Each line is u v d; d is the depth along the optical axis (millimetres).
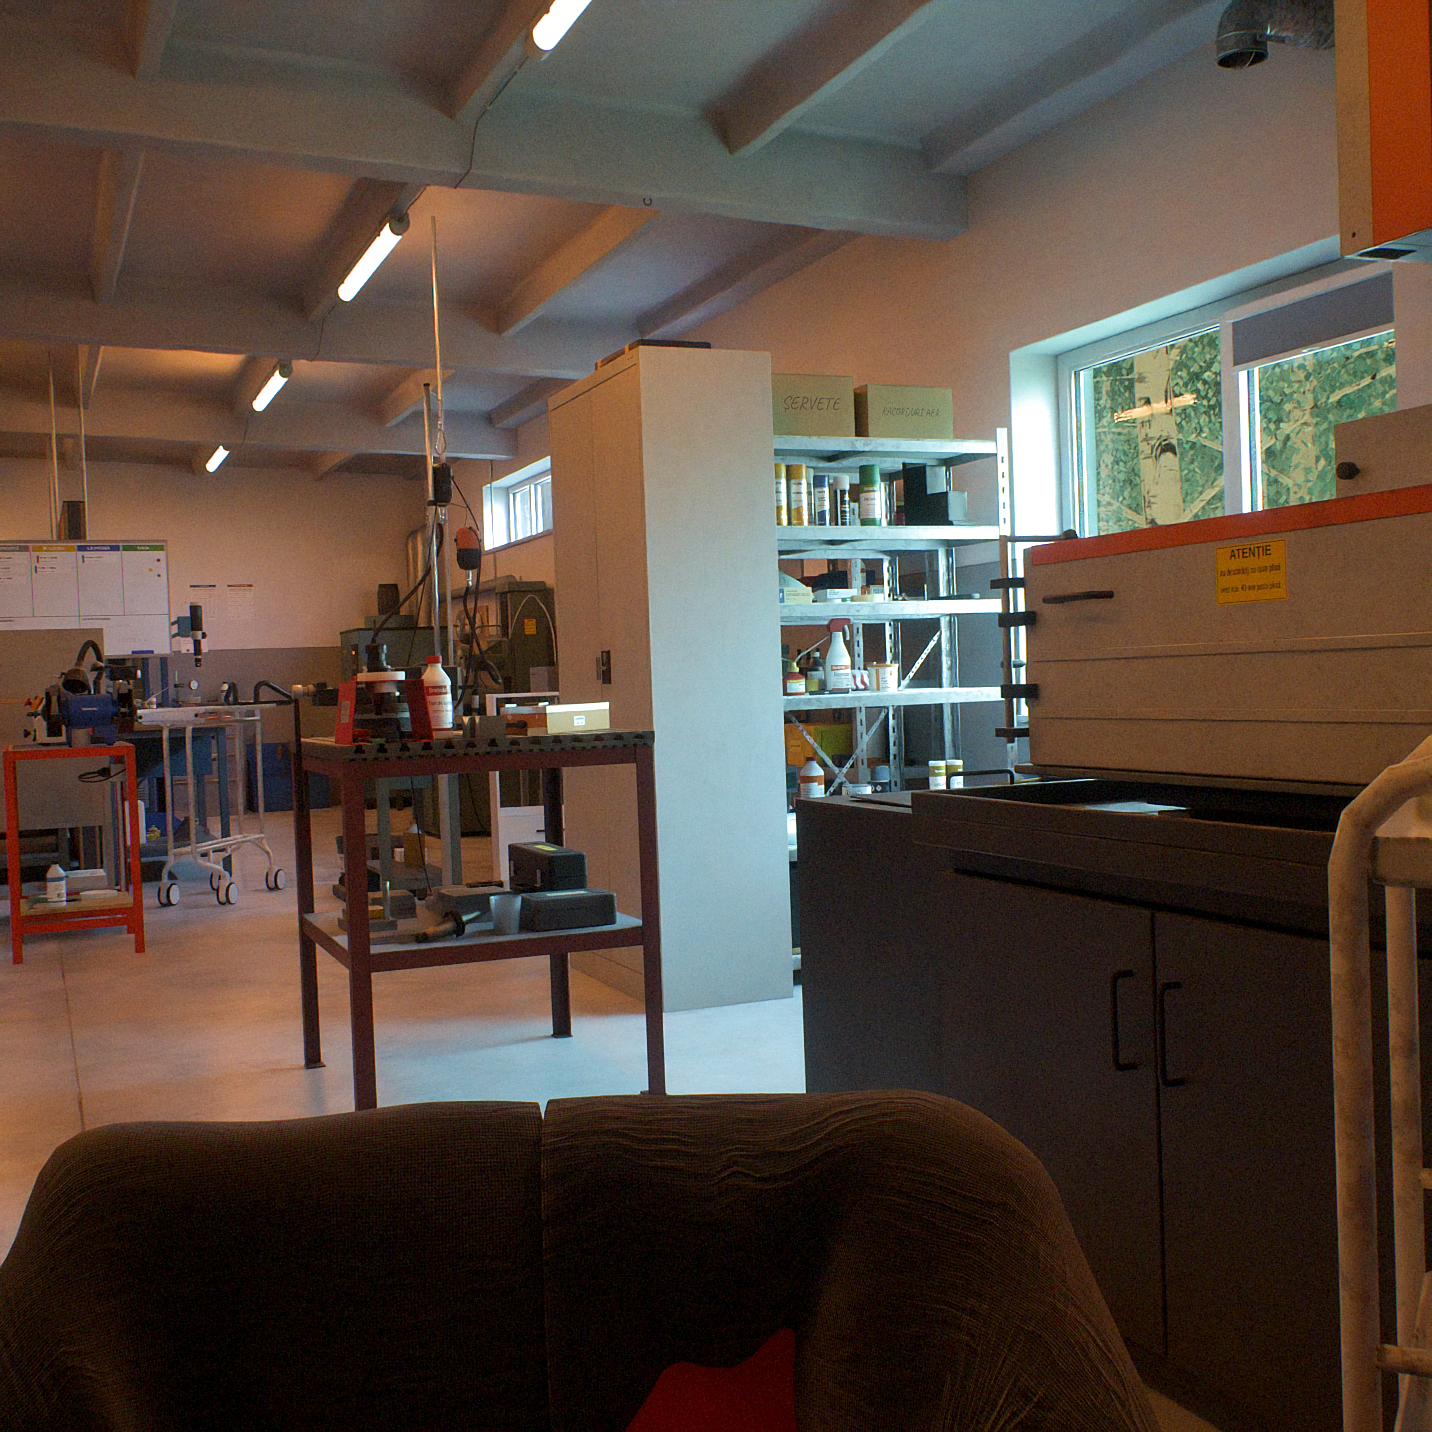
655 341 5062
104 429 10791
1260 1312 1939
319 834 11441
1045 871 2349
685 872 4912
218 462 12466
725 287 7866
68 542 8564
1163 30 4837
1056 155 5637
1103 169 5399
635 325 8923
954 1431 646
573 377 8923
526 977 5567
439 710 3811
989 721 6188
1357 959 842
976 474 6196
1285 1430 1939
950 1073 2578
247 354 8275
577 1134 726
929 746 6609
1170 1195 2085
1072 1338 663
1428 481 2307
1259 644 2061
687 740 4911
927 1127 721
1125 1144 2167
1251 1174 1942
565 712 3999
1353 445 2433
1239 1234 1967
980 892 2473
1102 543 2355
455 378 9777
